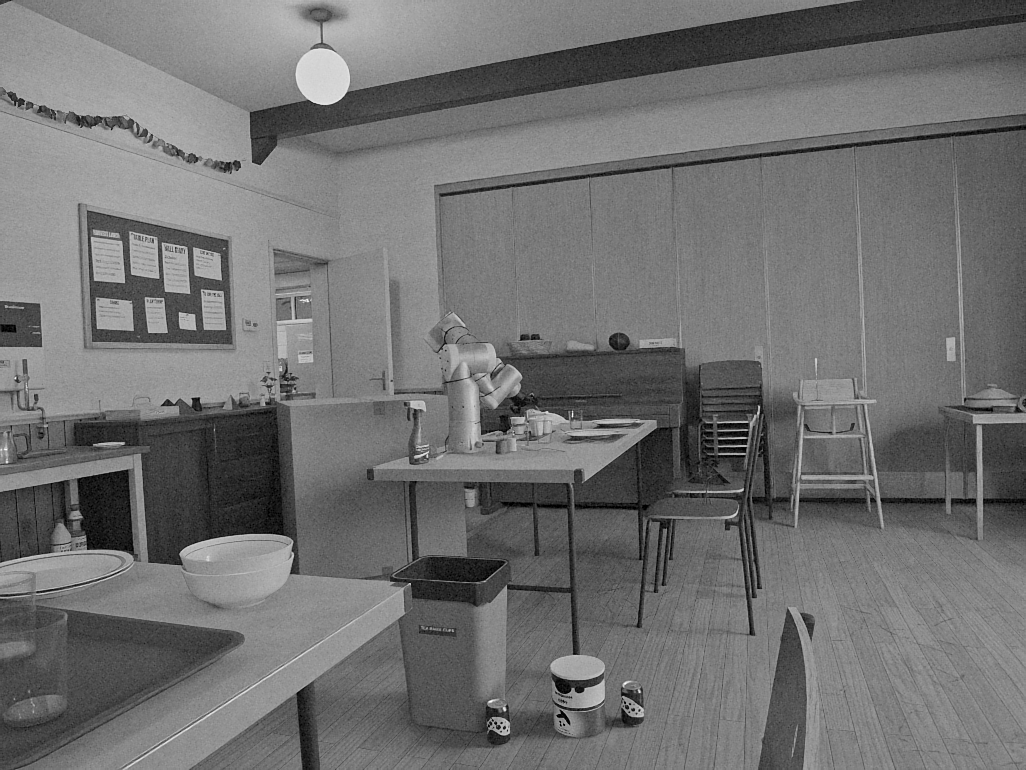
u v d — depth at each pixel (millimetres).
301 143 5679
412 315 5982
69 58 3662
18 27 3378
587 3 3748
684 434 4968
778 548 3896
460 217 5860
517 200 5696
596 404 5063
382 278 5495
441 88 4576
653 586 3352
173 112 4376
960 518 4323
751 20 3946
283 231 5430
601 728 2027
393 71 4518
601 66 4234
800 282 5033
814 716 463
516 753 1934
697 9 3848
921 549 3702
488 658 2061
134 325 4042
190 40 3919
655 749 1919
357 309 5747
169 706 697
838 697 2147
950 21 3617
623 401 5066
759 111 5032
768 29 3919
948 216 4704
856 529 4214
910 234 4786
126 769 585
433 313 5919
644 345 5085
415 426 2506
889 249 4834
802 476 4329
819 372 5014
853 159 4883
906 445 4845
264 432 4422
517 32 4056
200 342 4544
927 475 4805
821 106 4896
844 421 4971
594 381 5129
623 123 5352
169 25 3728
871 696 2137
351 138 5792
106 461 3228
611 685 2329
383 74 4557
